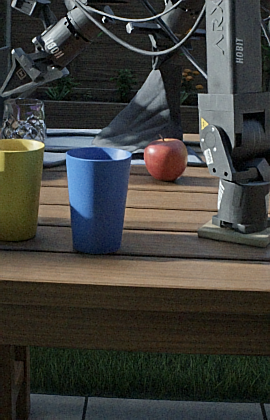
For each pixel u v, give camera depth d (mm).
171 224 969
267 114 913
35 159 862
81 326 848
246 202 901
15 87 1165
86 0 1081
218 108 899
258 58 901
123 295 772
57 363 2144
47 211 1005
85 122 4029
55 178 1178
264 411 1968
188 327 844
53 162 1250
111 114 4015
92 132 1554
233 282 782
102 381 2067
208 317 841
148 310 778
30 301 777
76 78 4409
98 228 839
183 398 2025
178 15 1290
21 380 1812
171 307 774
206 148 911
